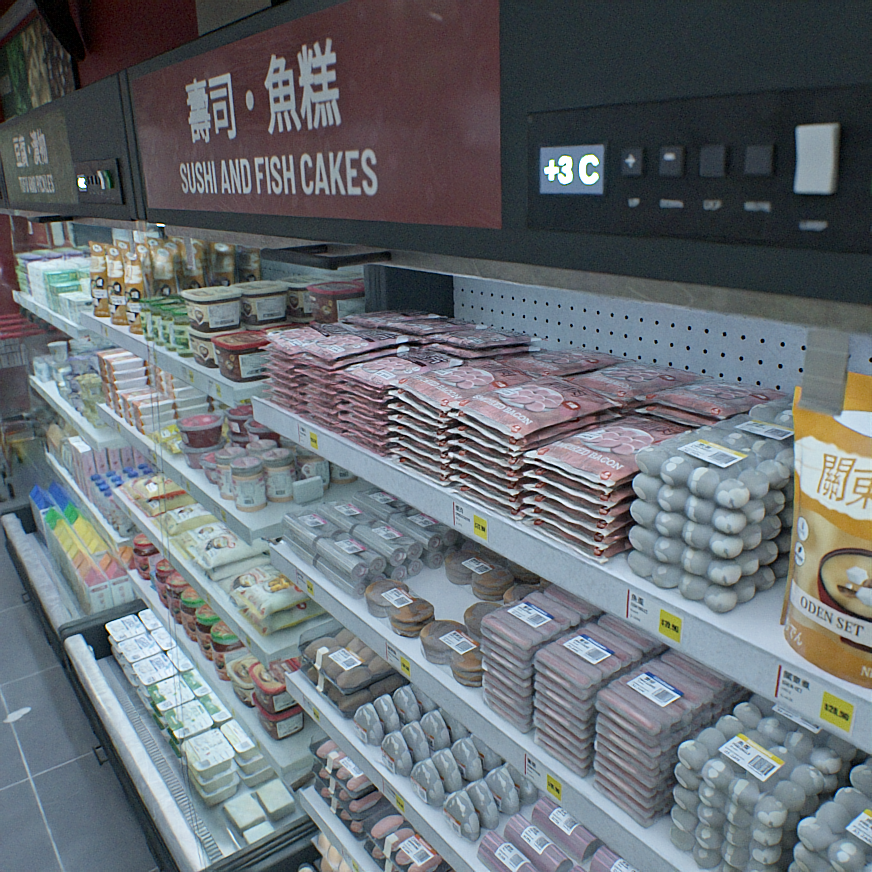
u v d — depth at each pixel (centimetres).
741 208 40.4
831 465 59.3
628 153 44.9
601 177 47.2
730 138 40.0
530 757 92.8
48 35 410.4
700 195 42.2
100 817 236.0
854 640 58.3
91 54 365.6
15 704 288.6
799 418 61.8
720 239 42.0
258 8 223.9
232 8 236.9
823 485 59.7
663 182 43.9
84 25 365.2
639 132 44.4
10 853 223.1
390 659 116.7
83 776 252.7
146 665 237.7
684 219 43.4
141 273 192.6
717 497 65.5
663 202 44.2
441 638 111.1
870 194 35.1
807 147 36.2
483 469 90.5
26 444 575.2
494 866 110.2
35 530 361.2
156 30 293.4
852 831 64.5
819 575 60.0
